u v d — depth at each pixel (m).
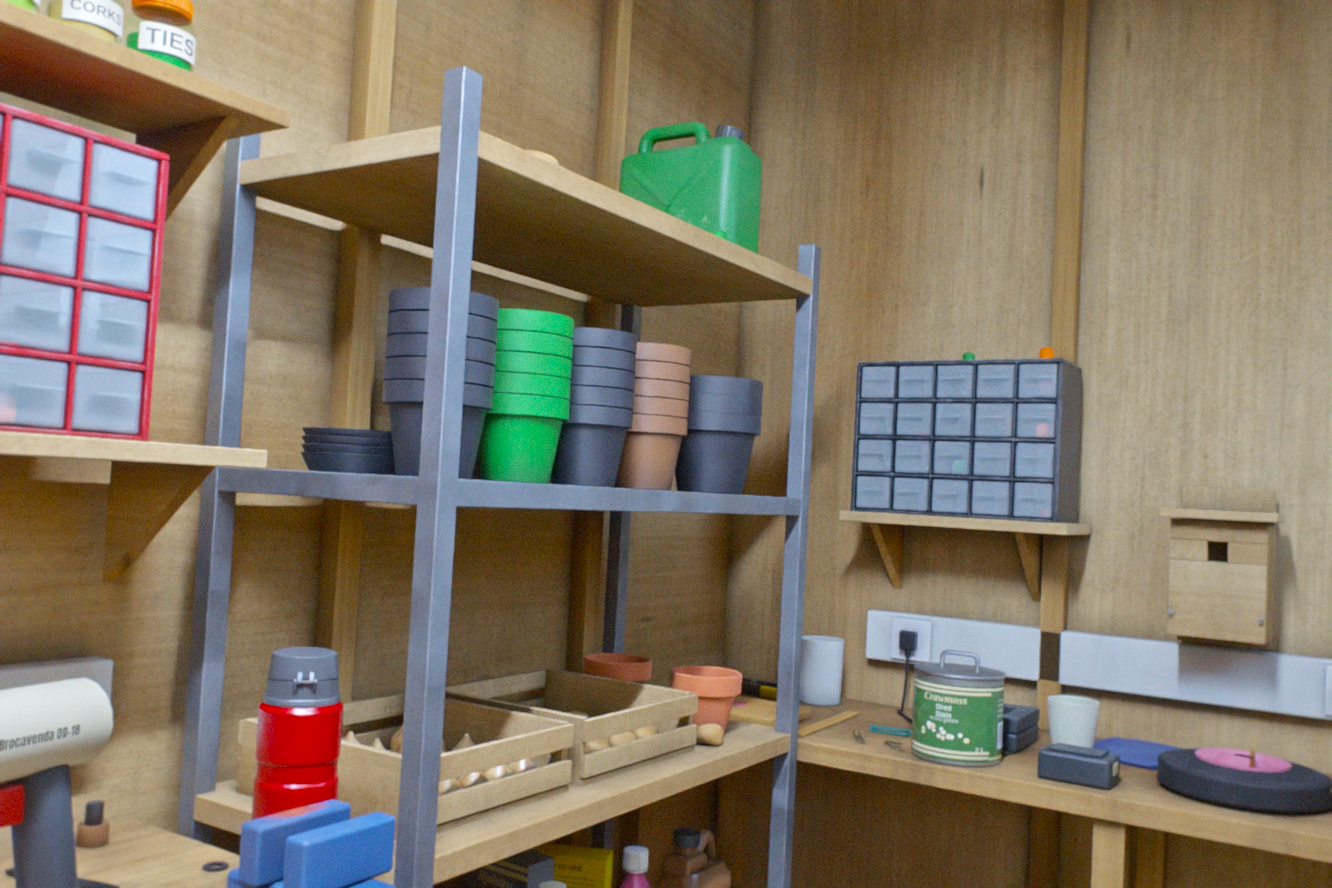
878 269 2.457
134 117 1.239
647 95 2.282
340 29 1.611
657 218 1.517
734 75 2.583
